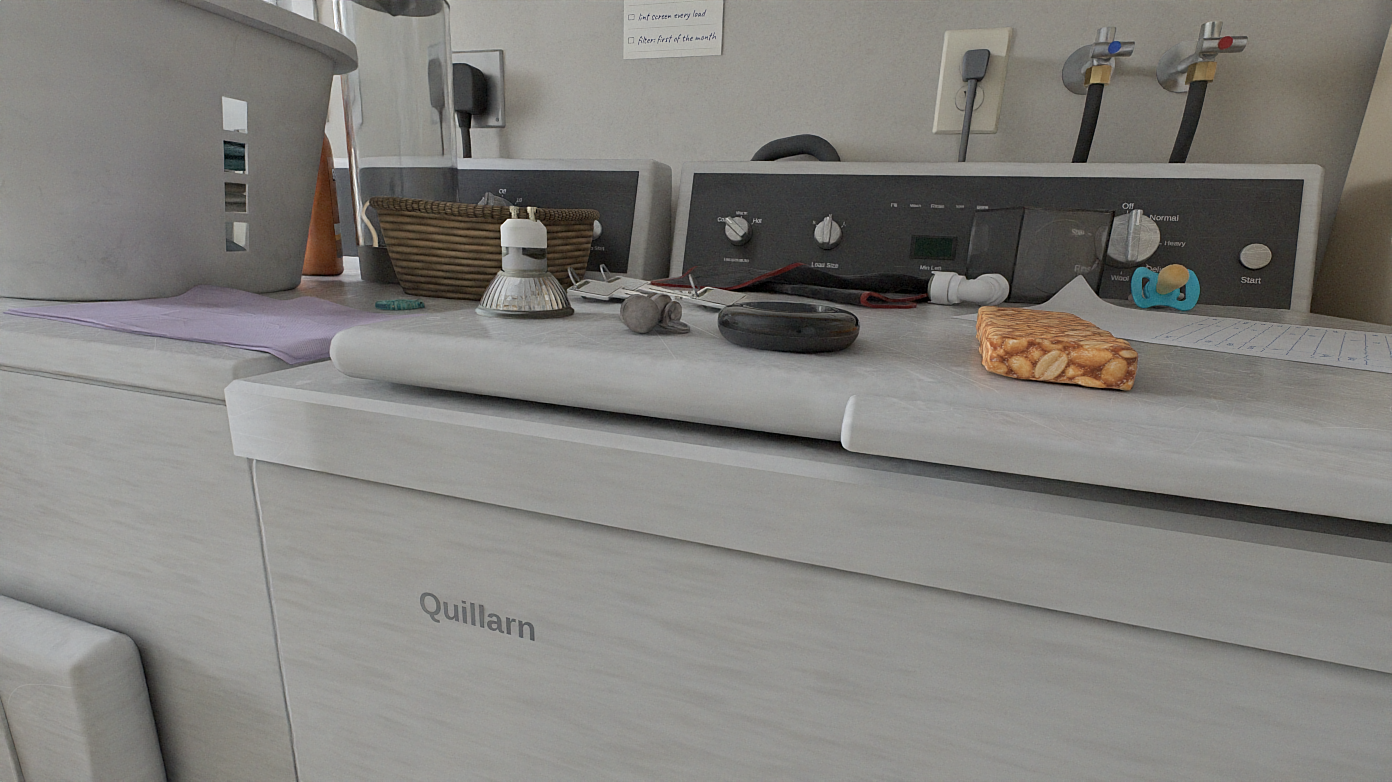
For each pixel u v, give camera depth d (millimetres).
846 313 243
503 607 244
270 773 359
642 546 218
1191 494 143
